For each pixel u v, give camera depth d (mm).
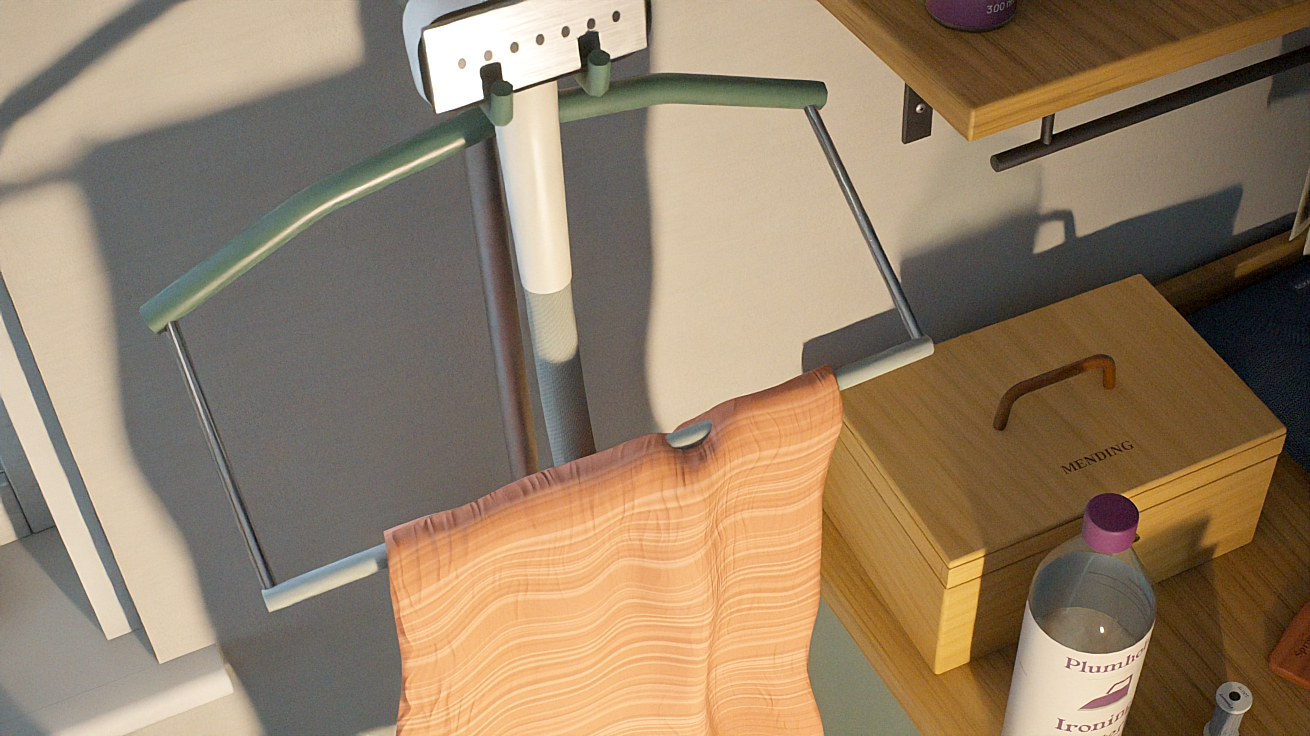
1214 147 1449
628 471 897
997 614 1260
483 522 875
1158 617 1310
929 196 1321
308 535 1244
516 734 992
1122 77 1024
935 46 1030
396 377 1187
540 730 995
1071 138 1109
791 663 1078
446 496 1285
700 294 1273
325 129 1033
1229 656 1279
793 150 1224
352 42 1003
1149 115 1130
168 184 1005
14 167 949
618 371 1285
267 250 878
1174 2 1058
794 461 949
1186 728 1235
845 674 1419
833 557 1371
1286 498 1390
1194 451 1254
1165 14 1049
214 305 1077
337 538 1260
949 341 1351
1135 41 1028
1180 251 1522
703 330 1299
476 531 873
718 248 1252
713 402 1357
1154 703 1253
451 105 773
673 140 1167
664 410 1336
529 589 917
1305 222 1330
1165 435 1267
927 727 1262
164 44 946
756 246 1268
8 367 1079
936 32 1041
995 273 1418
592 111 919
